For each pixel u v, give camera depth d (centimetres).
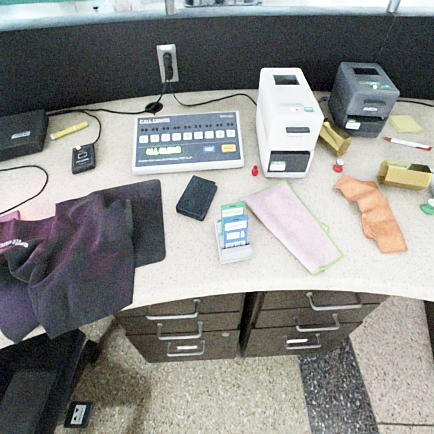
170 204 60.5
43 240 52.7
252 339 82.7
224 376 103.5
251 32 83.4
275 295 59.0
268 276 48.7
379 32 80.6
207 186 61.5
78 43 78.3
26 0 61.5
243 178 65.9
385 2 469.7
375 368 104.8
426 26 77.6
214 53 87.4
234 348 89.4
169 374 104.2
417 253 51.5
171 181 65.5
